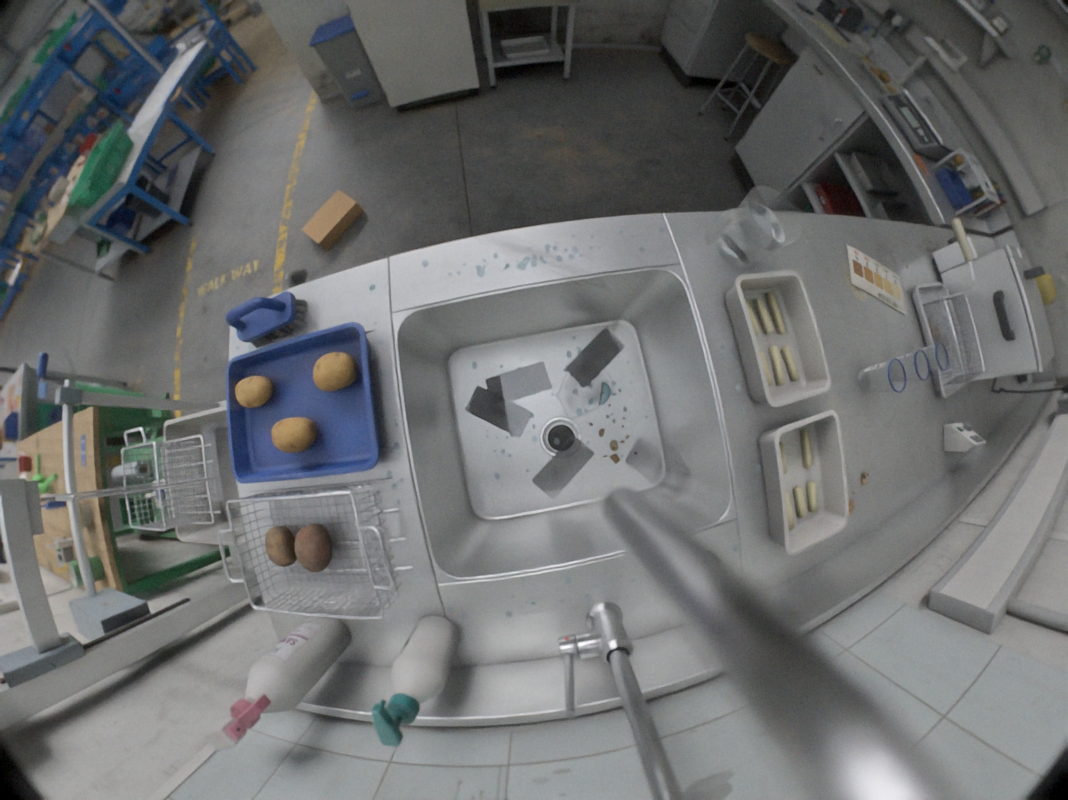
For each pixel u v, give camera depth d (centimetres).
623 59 164.4
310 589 36.4
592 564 37.6
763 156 119.4
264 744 17.6
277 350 38.4
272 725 21.0
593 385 63.0
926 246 46.0
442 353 59.6
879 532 35.6
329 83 149.0
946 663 10.7
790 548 33.6
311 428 36.5
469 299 42.8
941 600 16.8
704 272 43.3
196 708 18.9
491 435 61.6
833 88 67.2
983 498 26.7
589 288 46.7
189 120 170.5
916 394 40.6
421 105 154.5
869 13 52.5
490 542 48.5
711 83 162.6
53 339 137.6
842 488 34.1
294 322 40.1
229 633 40.3
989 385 40.8
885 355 41.7
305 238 142.5
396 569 36.9
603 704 25.7
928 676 11.1
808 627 26.4
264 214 145.9
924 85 50.2
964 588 15.0
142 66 94.5
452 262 43.3
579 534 46.0
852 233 45.3
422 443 43.9
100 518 37.6
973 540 21.5
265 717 22.0
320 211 135.7
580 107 154.8
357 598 34.1
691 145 151.4
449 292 42.7
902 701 10.9
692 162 149.3
